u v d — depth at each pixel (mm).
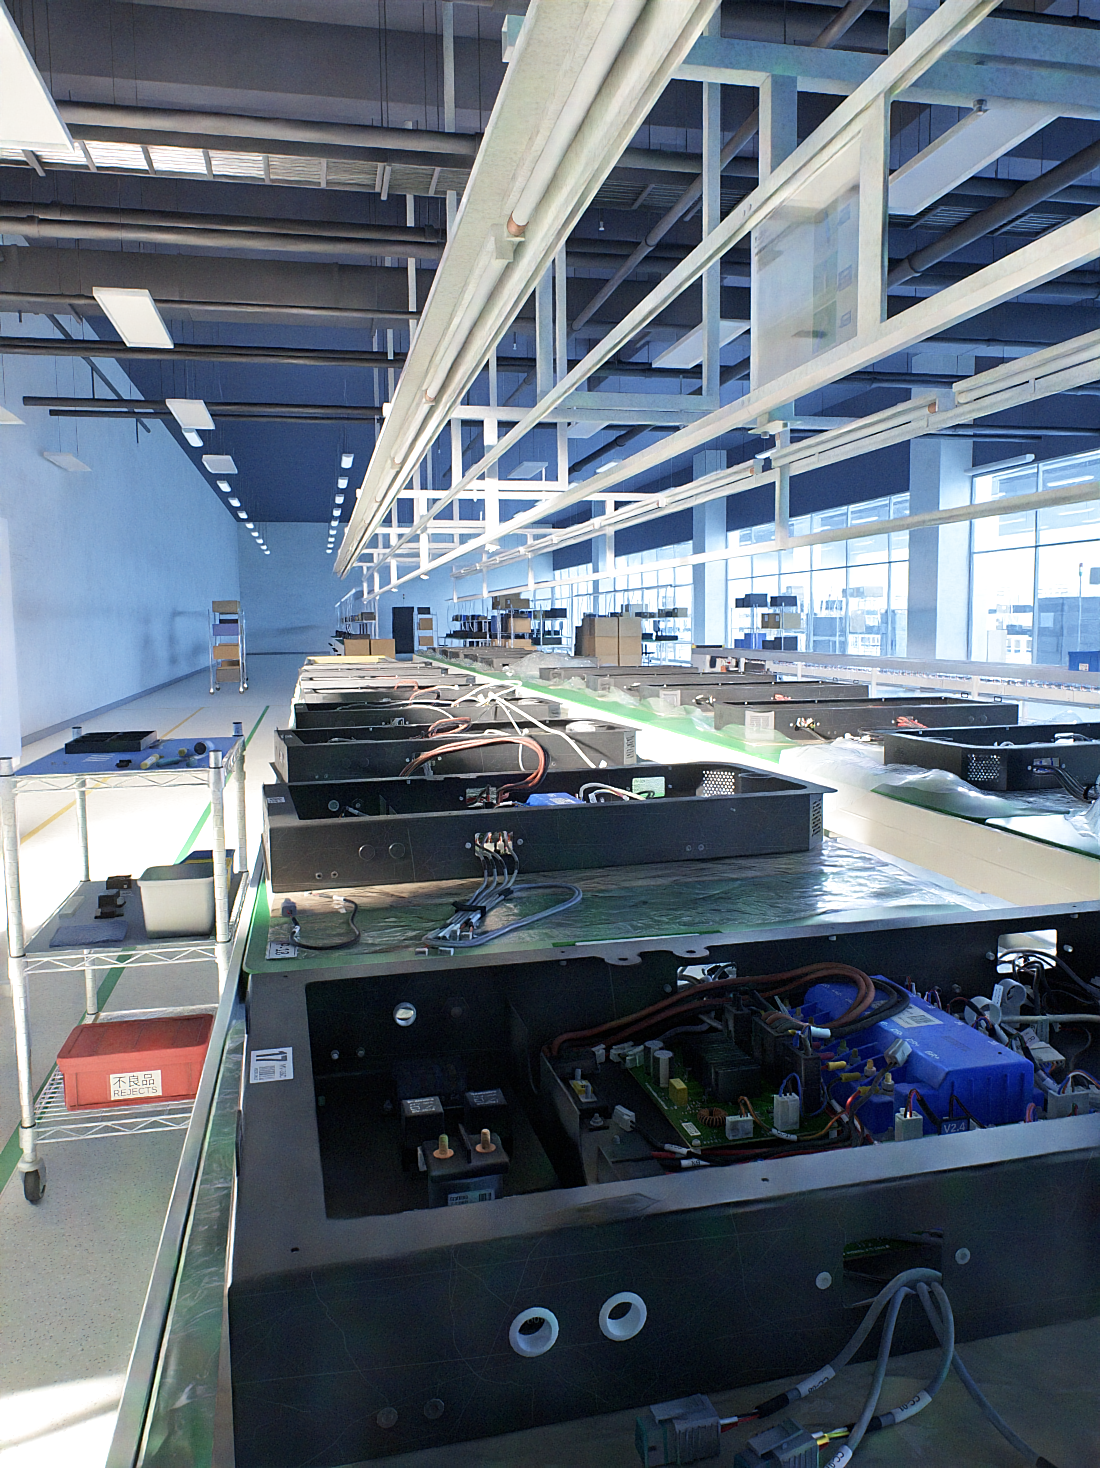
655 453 1925
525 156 1497
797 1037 855
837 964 1009
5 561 2912
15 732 2953
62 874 5316
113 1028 2470
